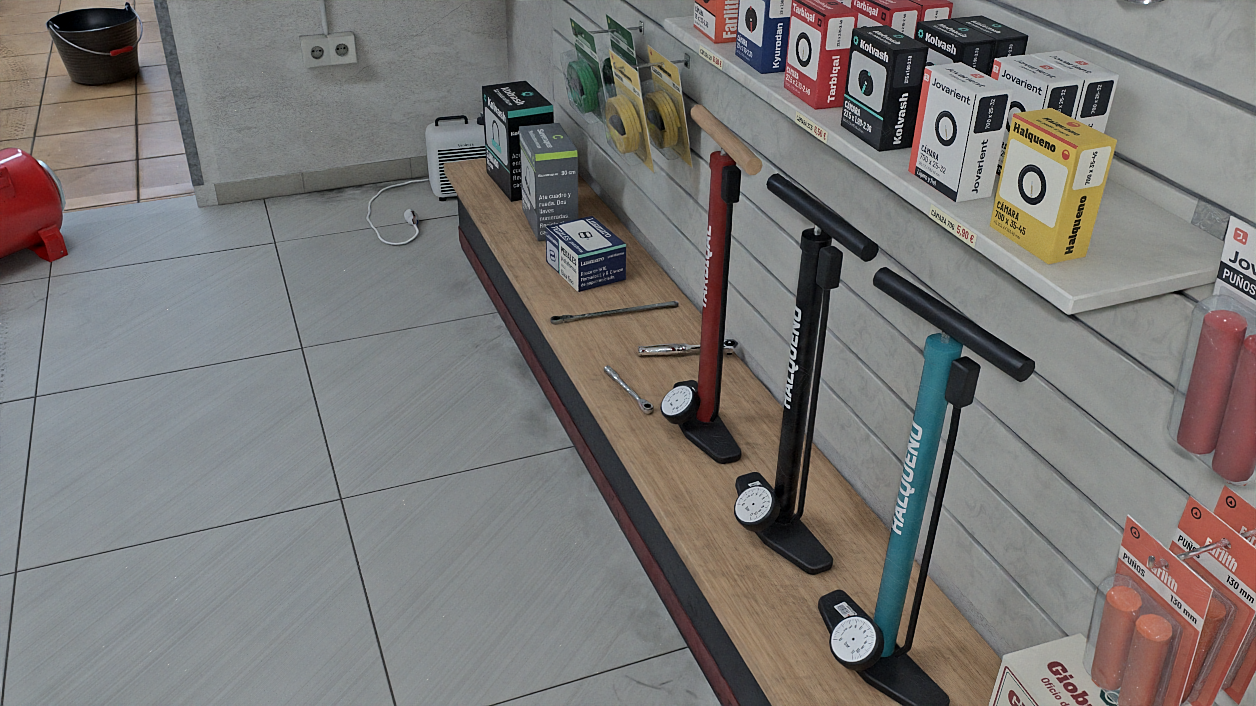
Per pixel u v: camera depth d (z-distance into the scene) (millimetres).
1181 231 1045
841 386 1781
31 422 2364
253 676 1786
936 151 1103
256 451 2291
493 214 2683
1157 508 1175
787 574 1644
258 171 3301
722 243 1749
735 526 1734
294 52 3161
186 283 2894
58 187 2991
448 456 2287
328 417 2396
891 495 1696
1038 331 1304
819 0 1300
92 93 4126
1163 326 1121
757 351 2057
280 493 2178
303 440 2326
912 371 1577
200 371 2542
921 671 1468
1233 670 1044
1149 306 1134
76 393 2458
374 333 2695
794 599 1600
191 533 2076
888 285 1274
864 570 1654
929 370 1240
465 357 2610
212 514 2121
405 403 2446
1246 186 996
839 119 1283
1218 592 988
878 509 1778
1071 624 1346
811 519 1750
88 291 2849
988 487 1458
